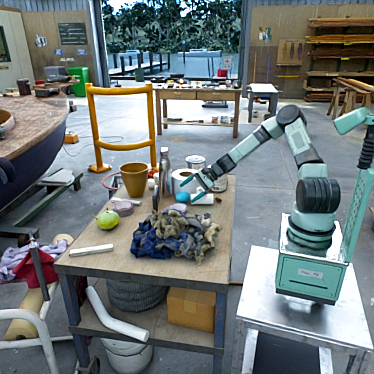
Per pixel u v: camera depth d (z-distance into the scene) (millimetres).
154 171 1820
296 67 8635
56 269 1106
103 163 4064
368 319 1774
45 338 1104
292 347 1337
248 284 1171
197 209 1460
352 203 938
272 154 4465
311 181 995
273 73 8801
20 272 1130
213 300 1159
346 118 788
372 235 2556
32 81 9992
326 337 959
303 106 7937
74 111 7416
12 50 9045
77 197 3221
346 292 1131
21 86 3152
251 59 8744
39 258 1081
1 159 1588
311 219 1012
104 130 5768
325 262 942
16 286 2029
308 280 989
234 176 1826
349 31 8066
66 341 1650
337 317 1027
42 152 2123
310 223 1010
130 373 1465
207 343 1158
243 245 2437
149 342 1189
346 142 4996
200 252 1082
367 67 8342
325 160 4223
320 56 8205
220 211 1442
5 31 8735
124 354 1387
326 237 1017
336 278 954
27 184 2084
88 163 4152
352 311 1050
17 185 1901
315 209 993
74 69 9111
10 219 2816
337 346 962
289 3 8221
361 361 963
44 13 9174
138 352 1411
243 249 2389
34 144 1949
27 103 2800
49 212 2932
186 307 1175
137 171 1617
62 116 2477
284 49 8481
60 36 9375
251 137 1286
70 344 1633
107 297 1372
